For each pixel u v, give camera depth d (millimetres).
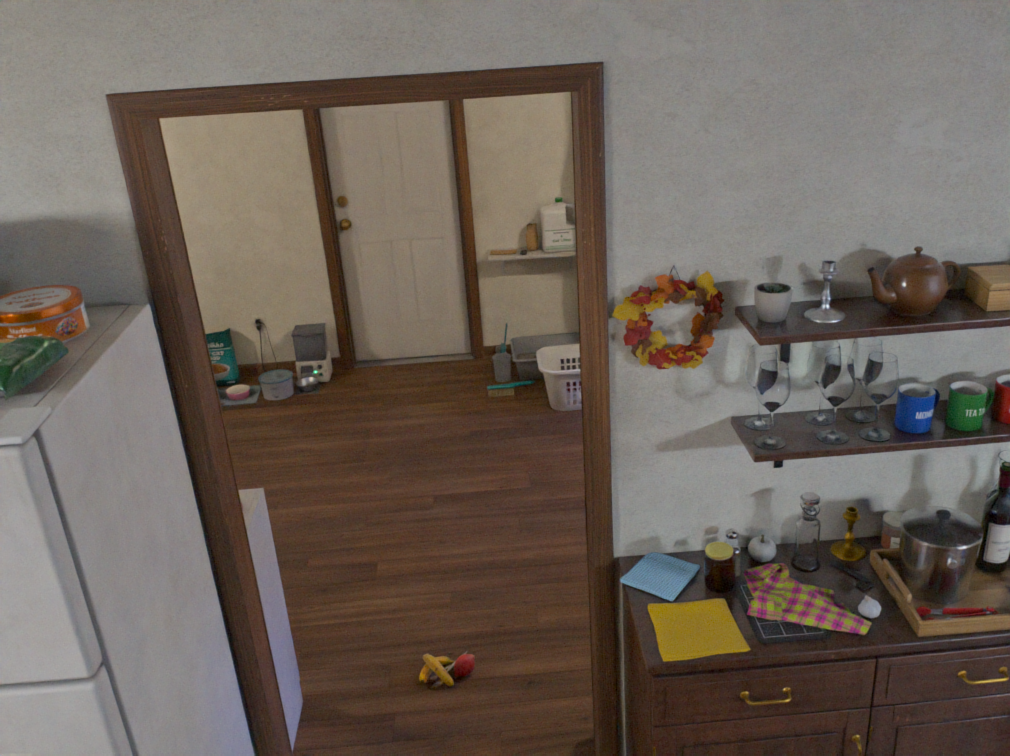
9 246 2132
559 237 5642
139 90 2017
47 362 1781
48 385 1755
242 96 2019
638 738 2528
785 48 2067
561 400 5286
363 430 5251
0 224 2111
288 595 3913
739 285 2284
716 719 2261
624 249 2228
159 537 2107
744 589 2412
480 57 2034
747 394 2405
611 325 2304
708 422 2431
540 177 5655
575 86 2059
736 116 2120
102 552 1802
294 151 5504
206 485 2392
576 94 2105
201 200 5584
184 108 2025
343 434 5221
